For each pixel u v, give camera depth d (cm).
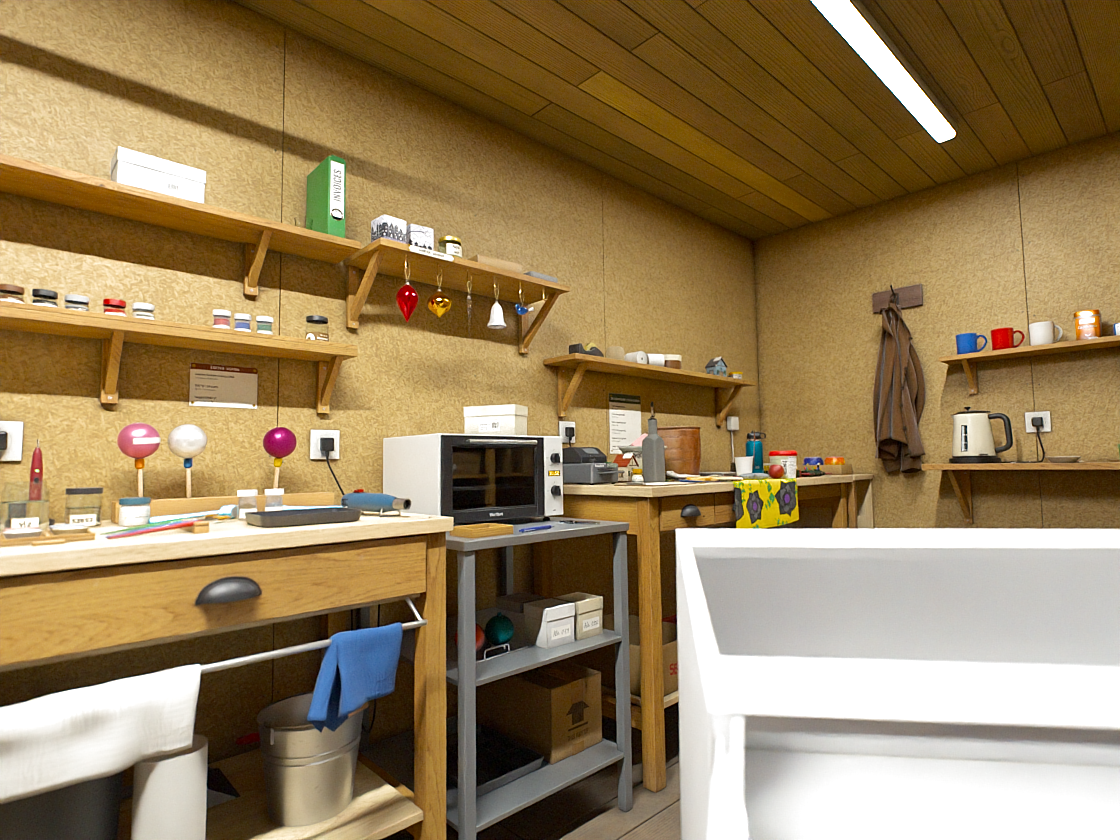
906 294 292.9
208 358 157.9
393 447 179.6
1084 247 247.0
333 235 165.8
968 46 189.9
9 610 85.7
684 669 77.5
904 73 194.5
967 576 83.8
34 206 136.2
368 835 120.3
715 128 234.5
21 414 132.5
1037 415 255.2
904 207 296.9
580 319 253.1
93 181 129.9
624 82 205.3
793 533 85.9
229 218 148.2
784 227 335.1
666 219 298.8
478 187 221.3
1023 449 258.9
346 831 121.7
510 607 175.5
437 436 162.1
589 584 246.8
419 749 130.7
